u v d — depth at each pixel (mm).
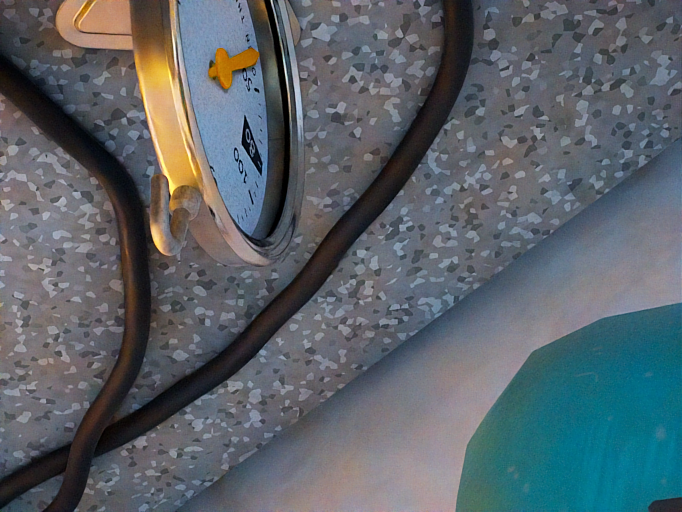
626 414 58
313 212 317
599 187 324
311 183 311
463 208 323
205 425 361
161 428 359
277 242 242
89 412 337
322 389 358
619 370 60
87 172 300
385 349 351
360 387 368
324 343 347
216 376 339
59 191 302
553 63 298
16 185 300
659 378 59
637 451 57
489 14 287
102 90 286
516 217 327
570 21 291
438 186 317
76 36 276
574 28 293
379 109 300
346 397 370
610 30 294
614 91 306
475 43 292
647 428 57
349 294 336
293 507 360
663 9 293
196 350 342
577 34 294
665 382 58
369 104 298
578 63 299
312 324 341
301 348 347
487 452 63
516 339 334
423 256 331
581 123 311
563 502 58
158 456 367
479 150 312
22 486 357
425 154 310
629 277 317
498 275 352
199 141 202
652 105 310
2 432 352
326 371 354
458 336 350
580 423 59
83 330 332
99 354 338
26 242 311
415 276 335
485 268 337
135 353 325
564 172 320
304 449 371
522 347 330
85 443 341
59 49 278
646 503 55
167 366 344
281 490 368
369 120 301
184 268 323
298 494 362
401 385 356
